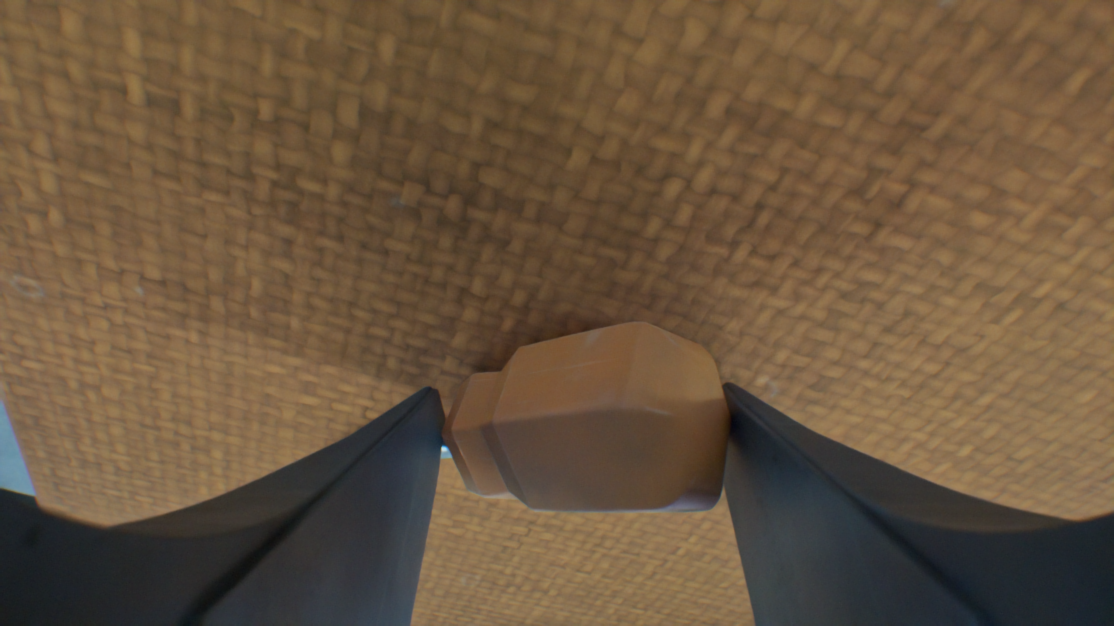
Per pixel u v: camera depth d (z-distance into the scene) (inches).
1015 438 6.15
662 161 4.51
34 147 4.78
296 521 3.16
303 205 4.95
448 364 6.00
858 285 5.10
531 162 4.58
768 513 4.47
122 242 5.31
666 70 4.10
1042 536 2.00
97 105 4.52
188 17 4.08
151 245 5.31
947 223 4.68
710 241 4.92
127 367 6.34
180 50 4.22
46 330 6.07
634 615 9.12
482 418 5.23
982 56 3.91
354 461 3.93
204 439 7.04
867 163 4.42
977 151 4.31
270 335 5.91
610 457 4.53
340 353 6.00
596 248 5.03
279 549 2.94
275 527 2.99
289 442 6.97
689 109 4.25
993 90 4.04
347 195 4.87
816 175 4.50
